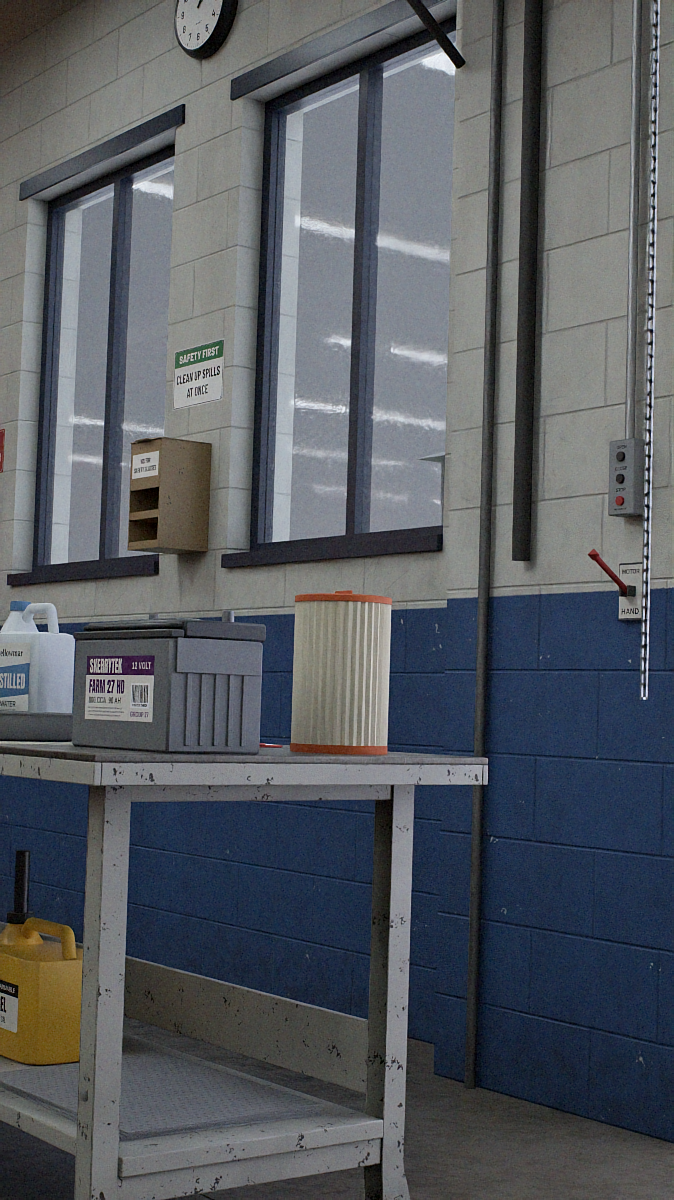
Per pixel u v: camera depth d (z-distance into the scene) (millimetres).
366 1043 2910
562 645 4088
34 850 6700
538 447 4194
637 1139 3748
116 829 2576
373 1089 2908
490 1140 3705
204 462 5827
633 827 3872
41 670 3592
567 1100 3983
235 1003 3229
